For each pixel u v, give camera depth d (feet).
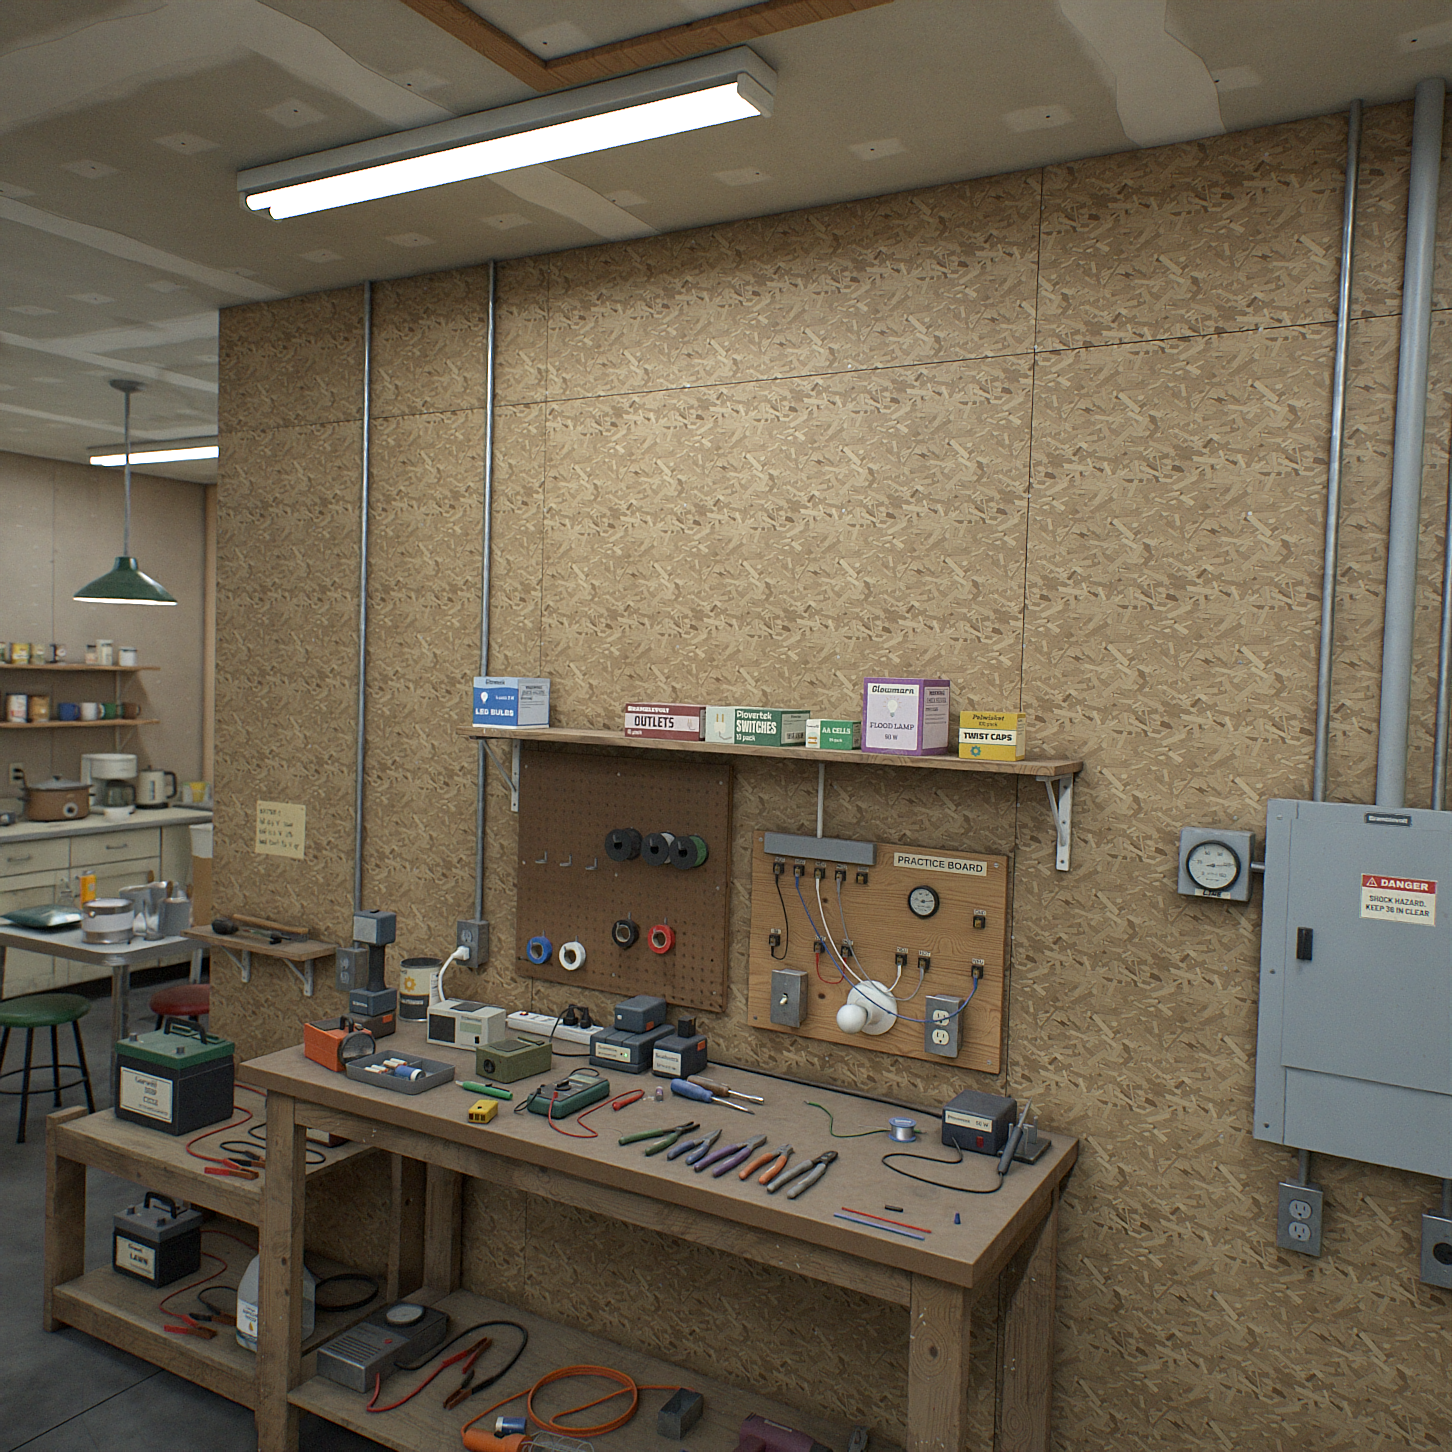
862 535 8.799
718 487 9.376
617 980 9.821
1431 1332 7.156
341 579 11.366
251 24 6.618
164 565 24.219
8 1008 15.382
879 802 8.772
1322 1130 7.118
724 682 9.382
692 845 9.232
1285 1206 7.353
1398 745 6.988
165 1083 10.743
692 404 9.476
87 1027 19.679
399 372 10.962
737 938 9.367
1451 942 6.773
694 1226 7.384
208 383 15.499
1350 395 7.263
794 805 9.107
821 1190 7.176
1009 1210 6.993
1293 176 7.394
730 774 9.308
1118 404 7.911
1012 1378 8.172
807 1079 9.096
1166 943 7.826
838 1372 9.016
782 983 8.912
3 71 7.283
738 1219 7.035
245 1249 11.707
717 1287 9.510
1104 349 7.948
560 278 10.072
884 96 7.205
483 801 10.519
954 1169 7.539
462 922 10.485
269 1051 11.955
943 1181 7.357
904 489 8.636
